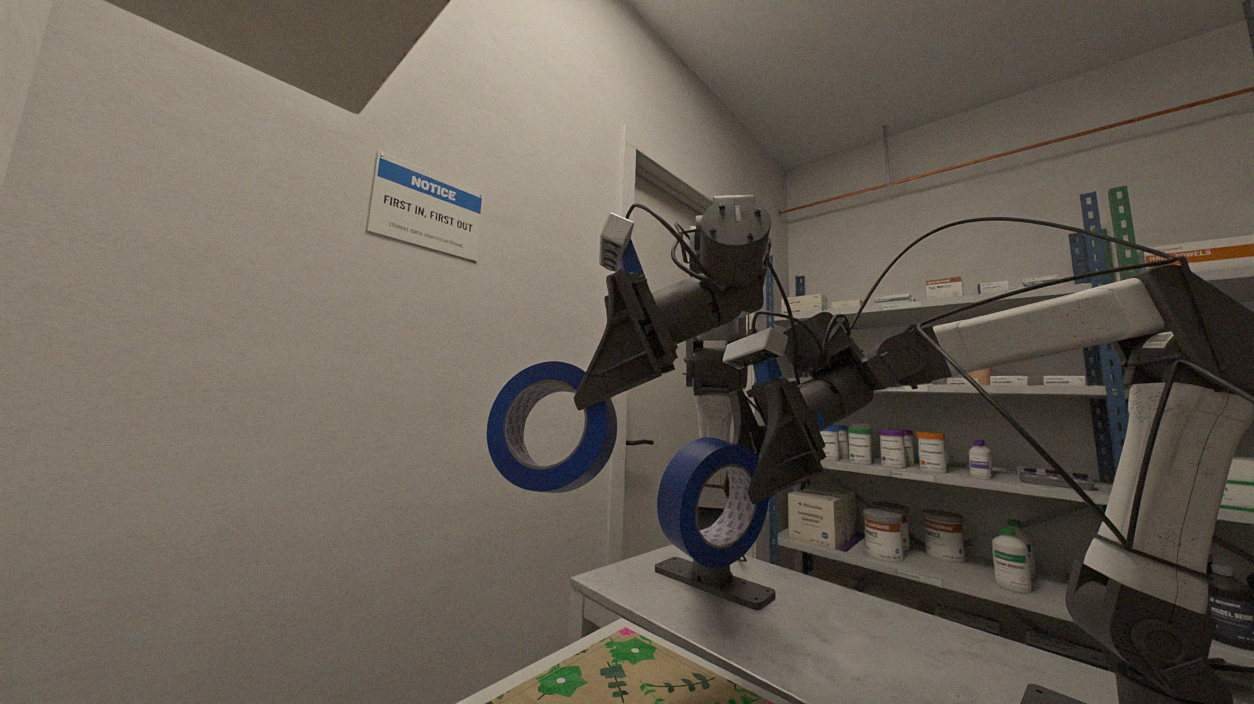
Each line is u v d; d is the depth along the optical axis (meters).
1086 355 1.715
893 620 0.629
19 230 0.570
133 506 0.625
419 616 0.903
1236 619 1.185
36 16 0.561
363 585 0.832
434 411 0.959
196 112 0.707
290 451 0.764
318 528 0.786
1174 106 1.665
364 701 0.819
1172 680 0.365
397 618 0.872
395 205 0.926
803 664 0.514
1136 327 0.416
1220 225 1.553
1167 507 0.394
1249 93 1.550
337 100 0.252
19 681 0.545
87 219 0.614
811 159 2.583
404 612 0.882
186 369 0.676
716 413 0.659
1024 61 1.803
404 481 0.901
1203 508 0.386
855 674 0.499
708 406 0.659
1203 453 0.391
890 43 1.740
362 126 0.893
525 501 1.115
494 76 1.144
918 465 1.884
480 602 1.004
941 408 2.019
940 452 1.684
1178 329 0.396
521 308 1.151
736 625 0.598
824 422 0.479
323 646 0.778
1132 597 0.386
